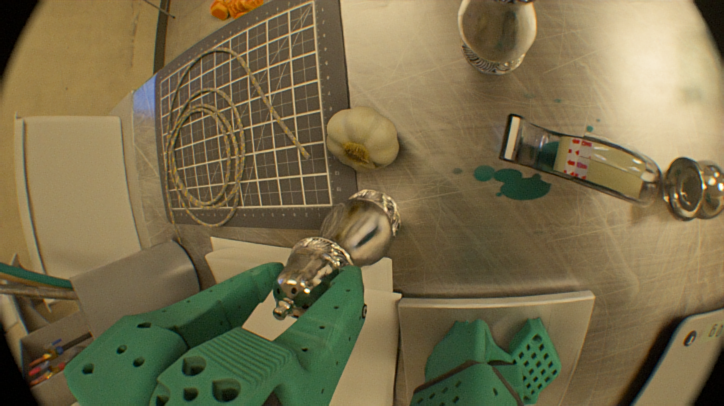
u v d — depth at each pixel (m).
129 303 0.219
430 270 0.203
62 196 0.279
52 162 0.255
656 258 0.130
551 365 0.148
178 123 0.269
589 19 0.120
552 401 0.167
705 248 0.103
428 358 0.196
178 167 0.289
